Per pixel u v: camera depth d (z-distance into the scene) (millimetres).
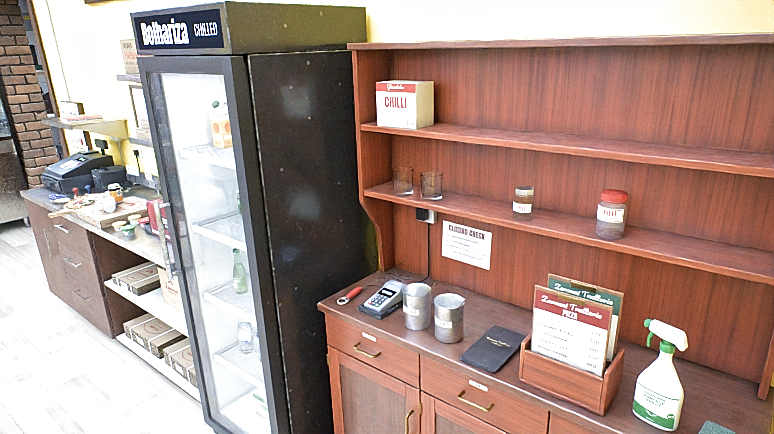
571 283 1365
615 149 1332
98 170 3481
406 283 2038
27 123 5236
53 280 3667
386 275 2112
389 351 1735
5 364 3125
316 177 1875
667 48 1320
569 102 1519
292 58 1686
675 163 1222
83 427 2586
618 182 1493
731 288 1380
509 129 1662
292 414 2023
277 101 1673
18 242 5106
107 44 3392
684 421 1275
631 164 1456
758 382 1402
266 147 1674
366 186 1937
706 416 1289
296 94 1729
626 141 1426
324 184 1915
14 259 4693
